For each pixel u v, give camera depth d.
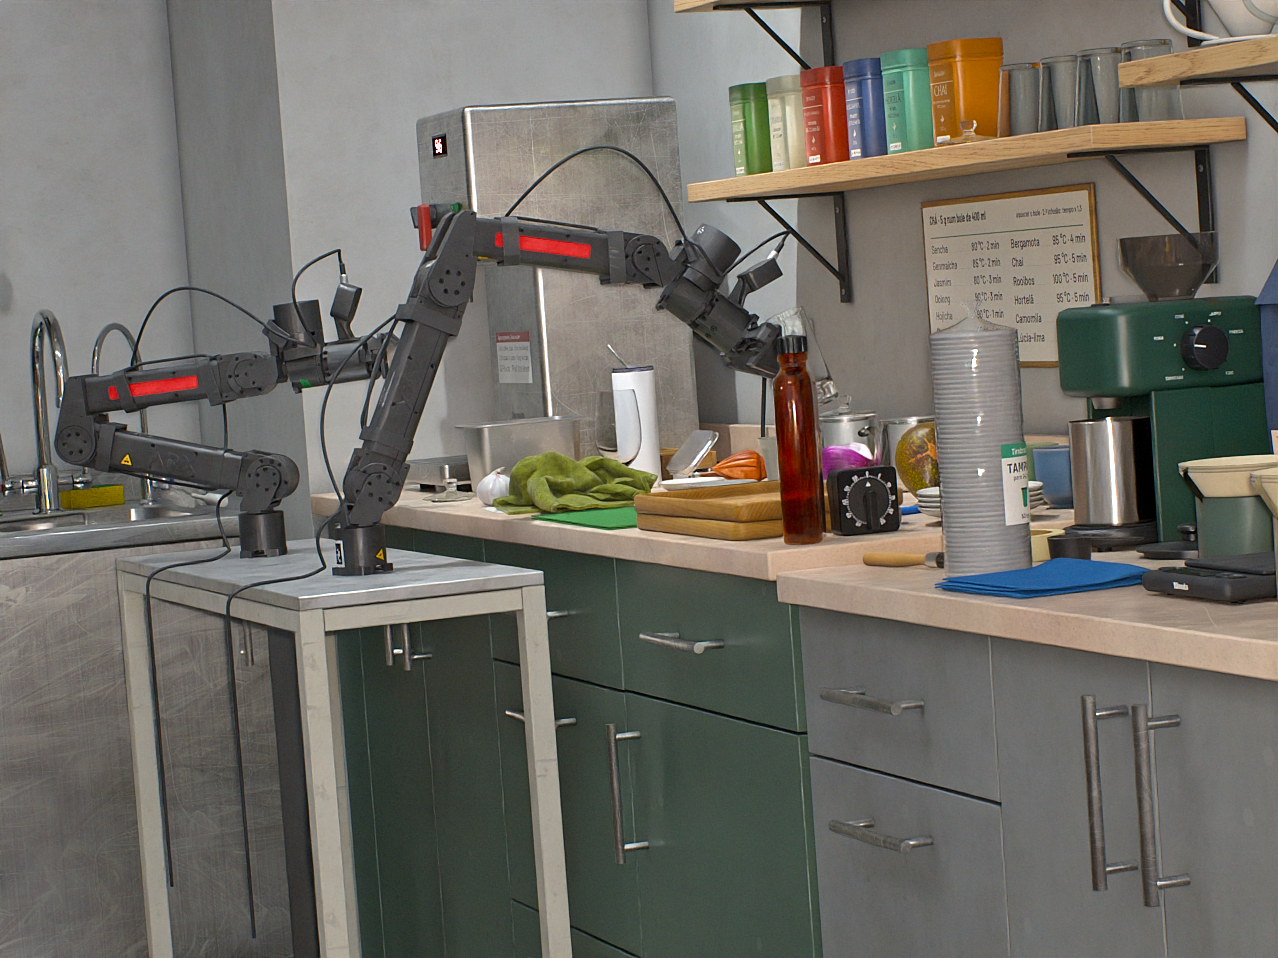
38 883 4.781
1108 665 2.690
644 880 3.765
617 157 4.722
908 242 4.293
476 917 4.385
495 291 4.854
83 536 4.770
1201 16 3.563
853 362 4.487
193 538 4.830
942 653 2.980
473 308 4.996
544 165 4.682
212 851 4.873
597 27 5.056
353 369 4.322
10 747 4.760
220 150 5.240
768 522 3.452
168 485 5.284
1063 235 3.885
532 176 4.676
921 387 4.296
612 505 4.116
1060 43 3.863
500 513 4.164
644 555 3.609
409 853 4.658
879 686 3.114
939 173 3.940
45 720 4.778
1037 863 2.840
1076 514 3.267
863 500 3.411
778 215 4.437
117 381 4.355
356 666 4.831
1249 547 2.942
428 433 4.976
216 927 4.879
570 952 3.840
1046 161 3.764
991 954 2.940
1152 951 2.663
